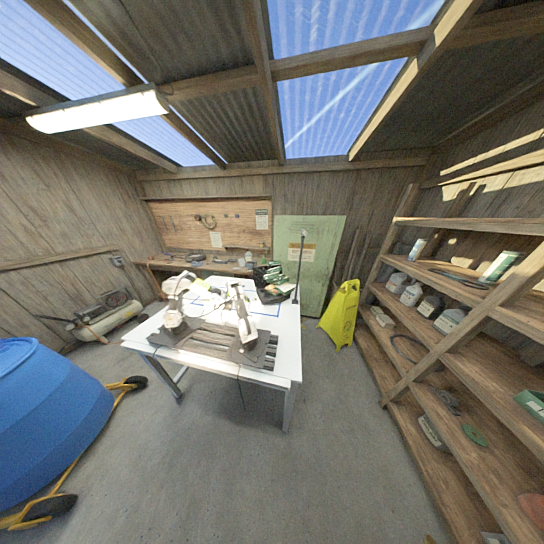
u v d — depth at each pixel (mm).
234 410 1062
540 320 456
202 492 746
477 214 928
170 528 659
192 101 934
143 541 632
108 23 579
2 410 563
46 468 690
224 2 516
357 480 783
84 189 1520
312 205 1682
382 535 648
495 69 704
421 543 633
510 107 805
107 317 1588
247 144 1364
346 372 1328
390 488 761
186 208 2038
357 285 1325
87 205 1553
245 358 581
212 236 2176
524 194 742
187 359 619
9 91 753
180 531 653
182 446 894
